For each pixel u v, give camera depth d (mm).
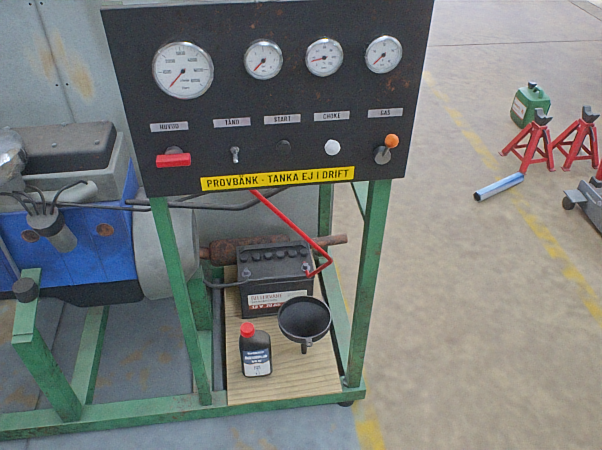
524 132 2608
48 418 1495
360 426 1579
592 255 2162
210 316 1754
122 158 1293
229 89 840
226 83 832
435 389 1677
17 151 1022
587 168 2661
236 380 1589
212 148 912
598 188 2328
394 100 896
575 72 3577
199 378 1428
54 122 1641
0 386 1673
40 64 1509
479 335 1844
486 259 2141
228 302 1829
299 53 814
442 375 1718
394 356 1775
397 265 2113
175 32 765
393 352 1788
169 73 796
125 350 1787
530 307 1944
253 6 755
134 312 1917
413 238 2239
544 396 1656
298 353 1666
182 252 1383
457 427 1576
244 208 1126
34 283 1264
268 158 943
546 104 2843
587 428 1571
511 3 4738
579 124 2601
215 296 1980
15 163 1020
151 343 1811
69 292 1443
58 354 1772
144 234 1322
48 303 1947
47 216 1113
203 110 859
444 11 4534
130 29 752
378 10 784
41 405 1623
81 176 1184
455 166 2665
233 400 1537
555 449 1521
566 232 2274
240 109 867
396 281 2045
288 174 973
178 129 876
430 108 3145
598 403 1636
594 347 1803
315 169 974
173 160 878
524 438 1548
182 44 763
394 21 799
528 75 3527
